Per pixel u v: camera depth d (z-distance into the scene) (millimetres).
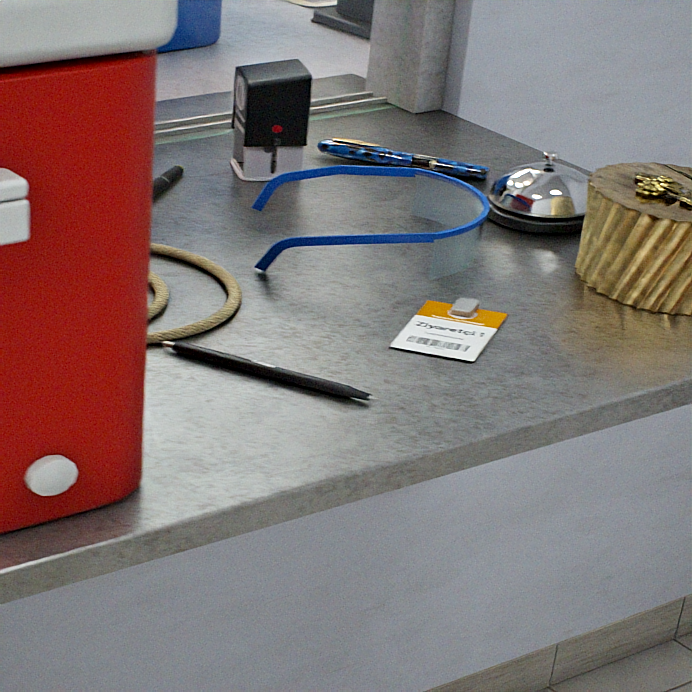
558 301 1287
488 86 1655
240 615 1837
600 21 1693
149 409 1104
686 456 2141
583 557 2128
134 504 1002
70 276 900
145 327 959
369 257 1339
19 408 924
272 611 1862
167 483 1025
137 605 1745
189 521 992
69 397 939
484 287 1302
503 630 2113
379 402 1130
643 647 2303
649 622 2281
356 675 1998
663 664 2285
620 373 1188
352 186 1471
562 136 1744
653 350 1223
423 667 2061
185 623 1797
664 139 1829
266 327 1219
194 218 1388
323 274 1306
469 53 1622
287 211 1413
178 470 1039
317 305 1256
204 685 1862
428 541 1948
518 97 1684
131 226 907
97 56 863
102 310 922
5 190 826
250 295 1265
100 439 966
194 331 1196
